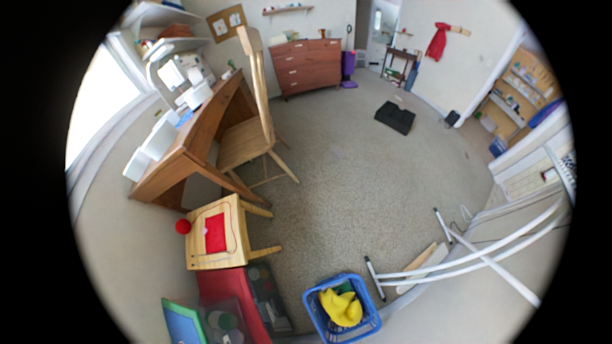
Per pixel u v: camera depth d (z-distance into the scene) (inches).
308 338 13.18
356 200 32.68
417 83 62.19
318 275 23.53
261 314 16.11
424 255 21.96
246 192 21.60
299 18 31.92
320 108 56.52
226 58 35.85
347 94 64.16
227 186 16.83
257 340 7.48
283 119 53.94
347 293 18.68
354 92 65.69
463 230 22.56
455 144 41.59
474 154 37.68
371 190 33.78
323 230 29.29
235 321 8.41
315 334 14.36
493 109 40.96
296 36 38.67
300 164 39.86
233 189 18.26
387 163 38.02
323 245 27.36
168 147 7.62
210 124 13.41
